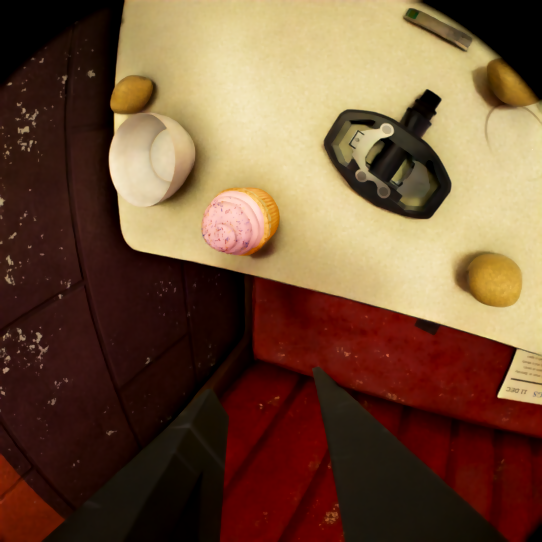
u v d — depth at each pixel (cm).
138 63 26.0
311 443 61.8
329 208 26.1
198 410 6.4
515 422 53.7
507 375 50.0
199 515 5.4
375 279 27.1
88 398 42.5
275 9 17.8
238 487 52.8
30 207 27.1
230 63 22.7
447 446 59.0
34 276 30.3
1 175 21.9
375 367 66.6
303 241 28.7
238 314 81.4
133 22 22.9
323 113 22.1
